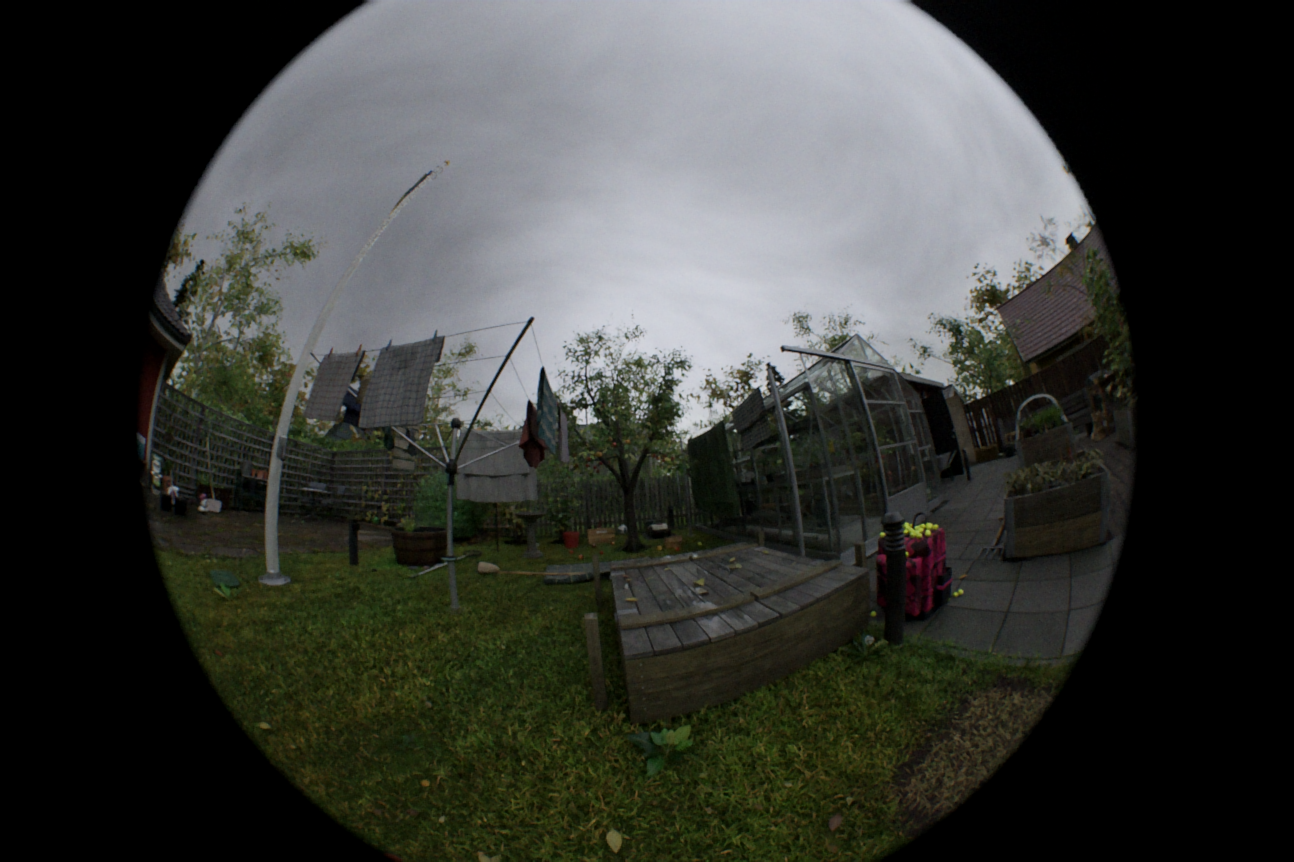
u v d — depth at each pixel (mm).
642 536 4485
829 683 478
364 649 515
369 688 331
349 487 4117
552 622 1251
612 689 664
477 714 444
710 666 598
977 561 595
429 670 578
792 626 668
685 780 262
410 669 536
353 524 1556
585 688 690
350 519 1554
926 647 377
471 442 2356
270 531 589
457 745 275
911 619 574
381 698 320
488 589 1725
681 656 603
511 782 209
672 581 1235
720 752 333
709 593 1004
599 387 3098
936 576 569
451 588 1256
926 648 373
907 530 801
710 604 851
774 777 207
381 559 1838
